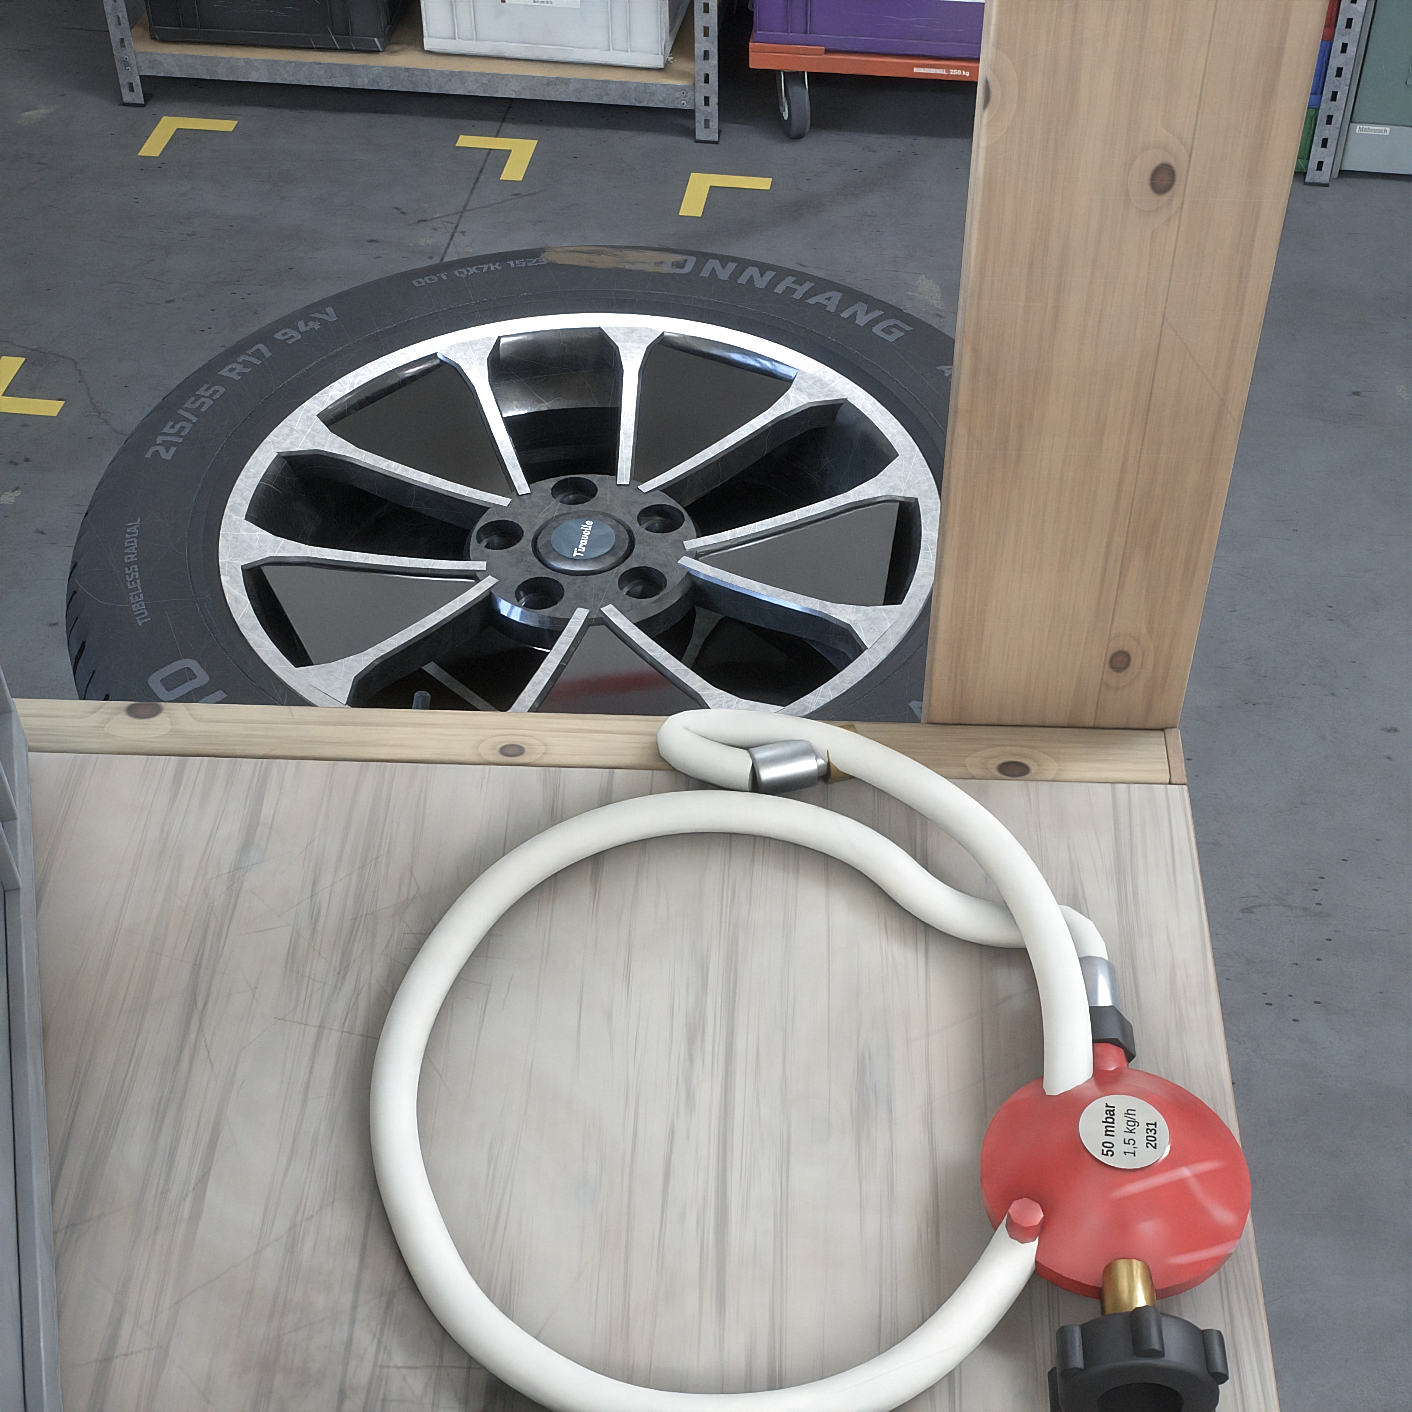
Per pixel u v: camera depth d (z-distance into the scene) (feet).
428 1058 2.217
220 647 4.245
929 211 11.079
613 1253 2.056
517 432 5.191
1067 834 2.422
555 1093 2.185
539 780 2.488
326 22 11.600
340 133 11.723
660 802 2.399
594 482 4.792
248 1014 2.258
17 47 12.503
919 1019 2.245
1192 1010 2.250
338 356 4.978
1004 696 2.518
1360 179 11.284
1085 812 2.445
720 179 11.318
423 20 11.549
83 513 9.341
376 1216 2.087
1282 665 8.570
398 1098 2.128
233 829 2.440
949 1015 2.249
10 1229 1.940
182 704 2.583
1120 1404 1.906
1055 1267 1.961
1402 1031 7.251
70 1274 2.045
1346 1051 7.193
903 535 4.645
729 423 4.907
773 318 5.069
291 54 11.696
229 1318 2.012
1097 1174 1.967
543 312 5.133
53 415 9.855
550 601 4.573
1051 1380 1.916
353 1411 1.945
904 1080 2.192
